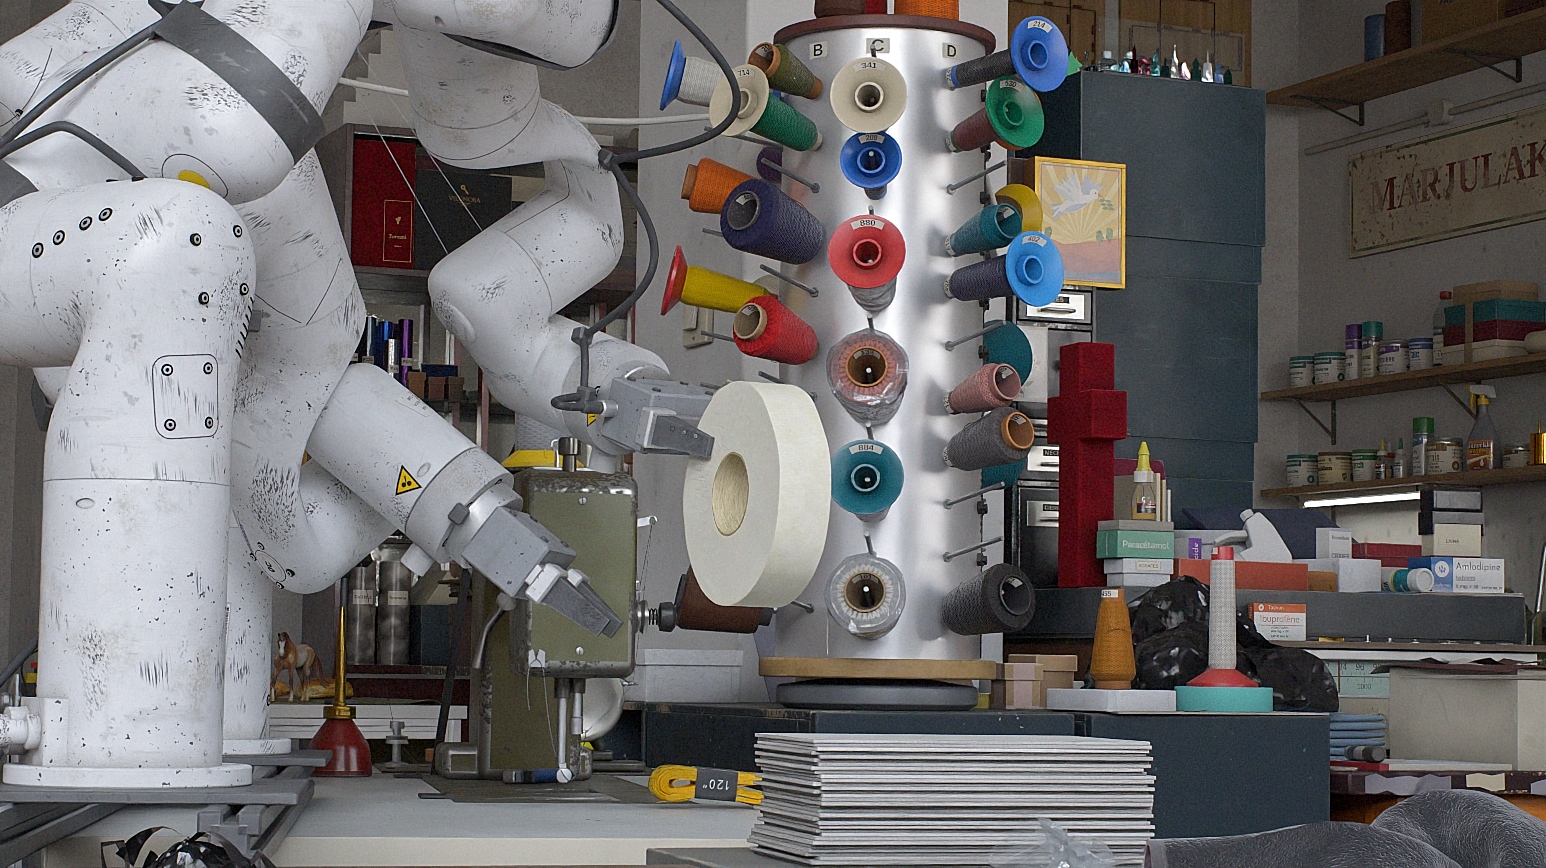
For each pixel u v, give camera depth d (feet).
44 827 5.094
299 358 6.207
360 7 5.354
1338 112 31.307
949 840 5.026
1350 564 12.410
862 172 9.601
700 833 5.932
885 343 9.466
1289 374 32.305
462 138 6.198
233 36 5.150
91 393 4.894
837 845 4.971
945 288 9.872
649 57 12.746
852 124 9.450
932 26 9.901
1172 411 13.659
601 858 5.707
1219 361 13.779
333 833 5.751
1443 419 29.900
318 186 6.056
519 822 6.242
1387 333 30.853
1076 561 11.946
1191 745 9.992
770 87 9.796
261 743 6.591
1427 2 29.139
